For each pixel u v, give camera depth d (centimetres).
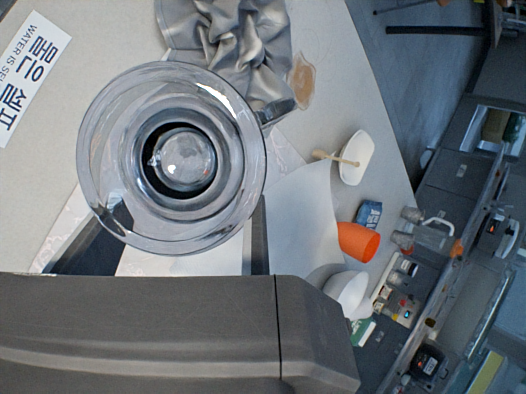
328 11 50.4
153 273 44.2
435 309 262.1
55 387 5.1
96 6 27.5
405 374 272.3
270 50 43.4
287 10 44.3
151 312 6.3
